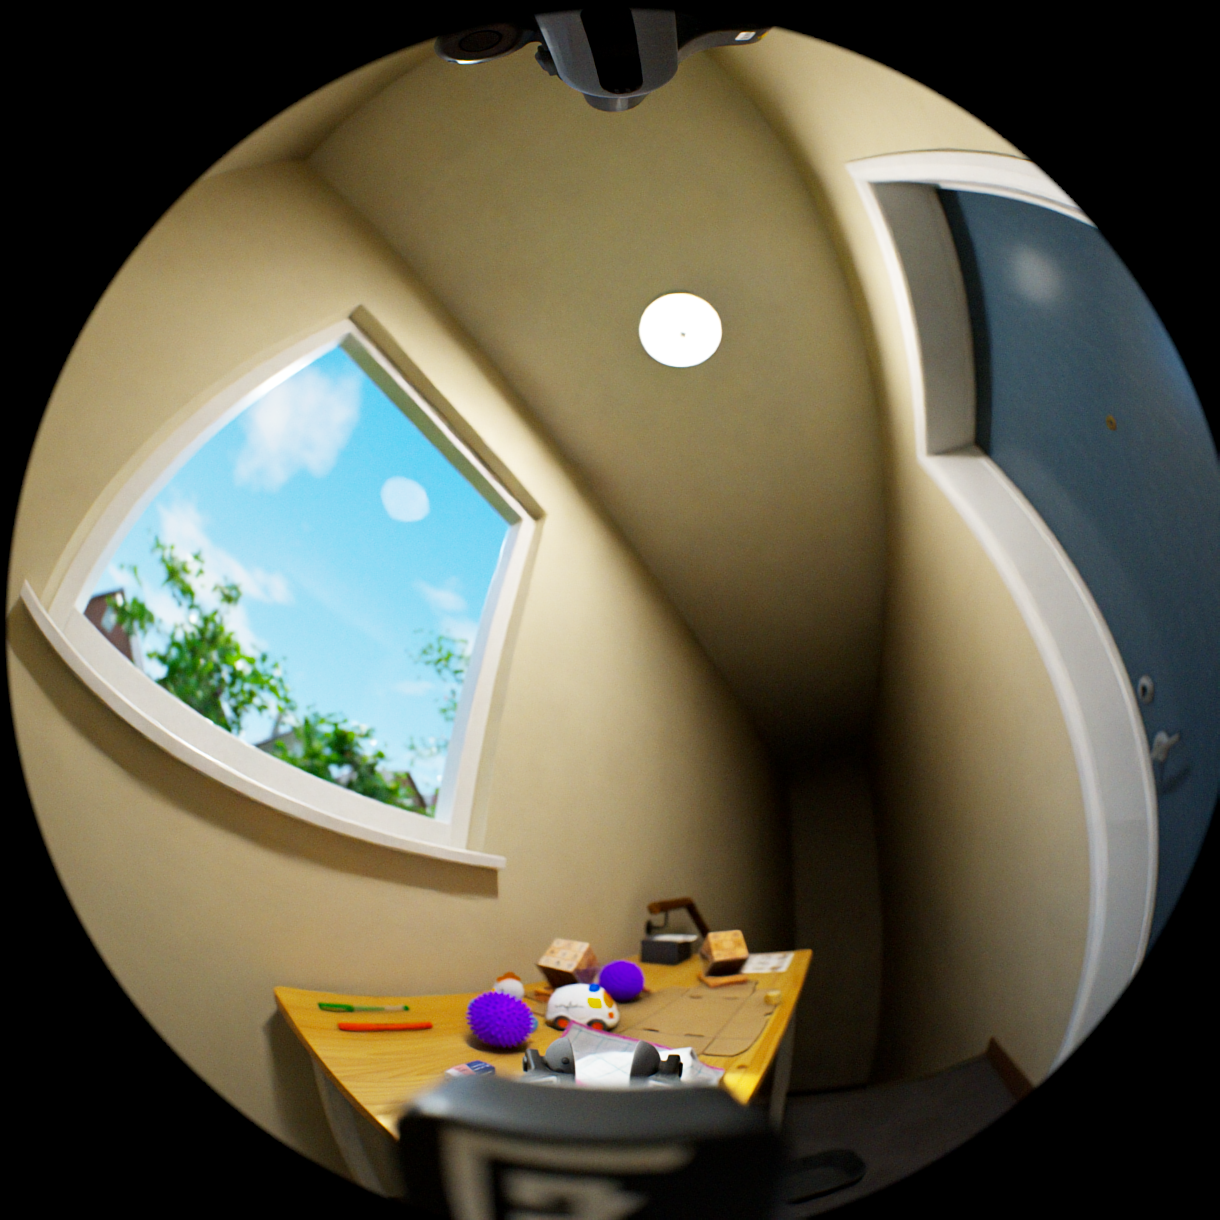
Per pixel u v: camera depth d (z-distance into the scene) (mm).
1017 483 652
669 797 1461
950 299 480
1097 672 372
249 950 191
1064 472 423
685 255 805
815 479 1476
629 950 910
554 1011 372
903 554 1500
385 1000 302
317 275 443
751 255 775
